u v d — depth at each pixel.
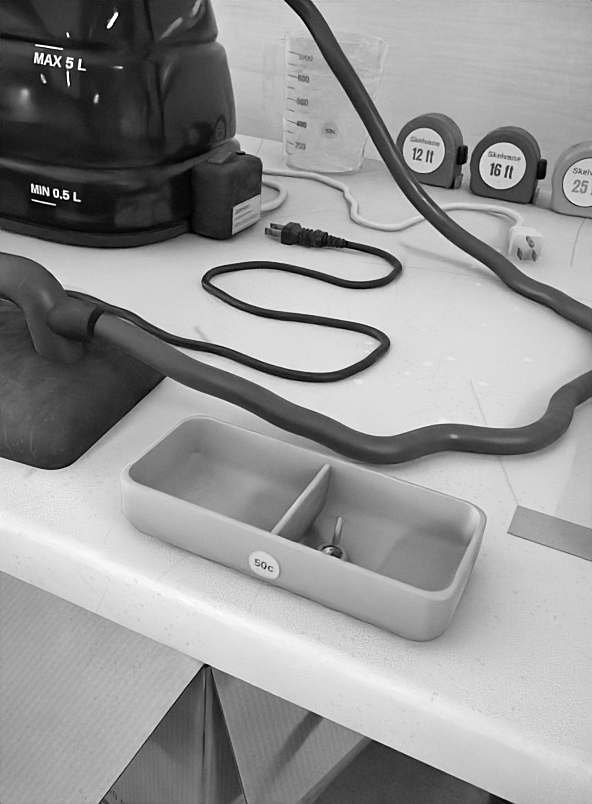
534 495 0.399
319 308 0.578
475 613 0.325
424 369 0.508
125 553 0.341
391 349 0.529
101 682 0.712
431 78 0.999
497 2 0.929
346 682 0.301
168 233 0.670
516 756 0.279
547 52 0.929
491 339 0.554
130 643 0.723
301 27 1.042
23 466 0.389
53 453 0.384
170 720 0.775
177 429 0.374
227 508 0.368
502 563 0.353
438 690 0.291
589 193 0.810
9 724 0.719
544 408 0.475
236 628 0.316
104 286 0.585
